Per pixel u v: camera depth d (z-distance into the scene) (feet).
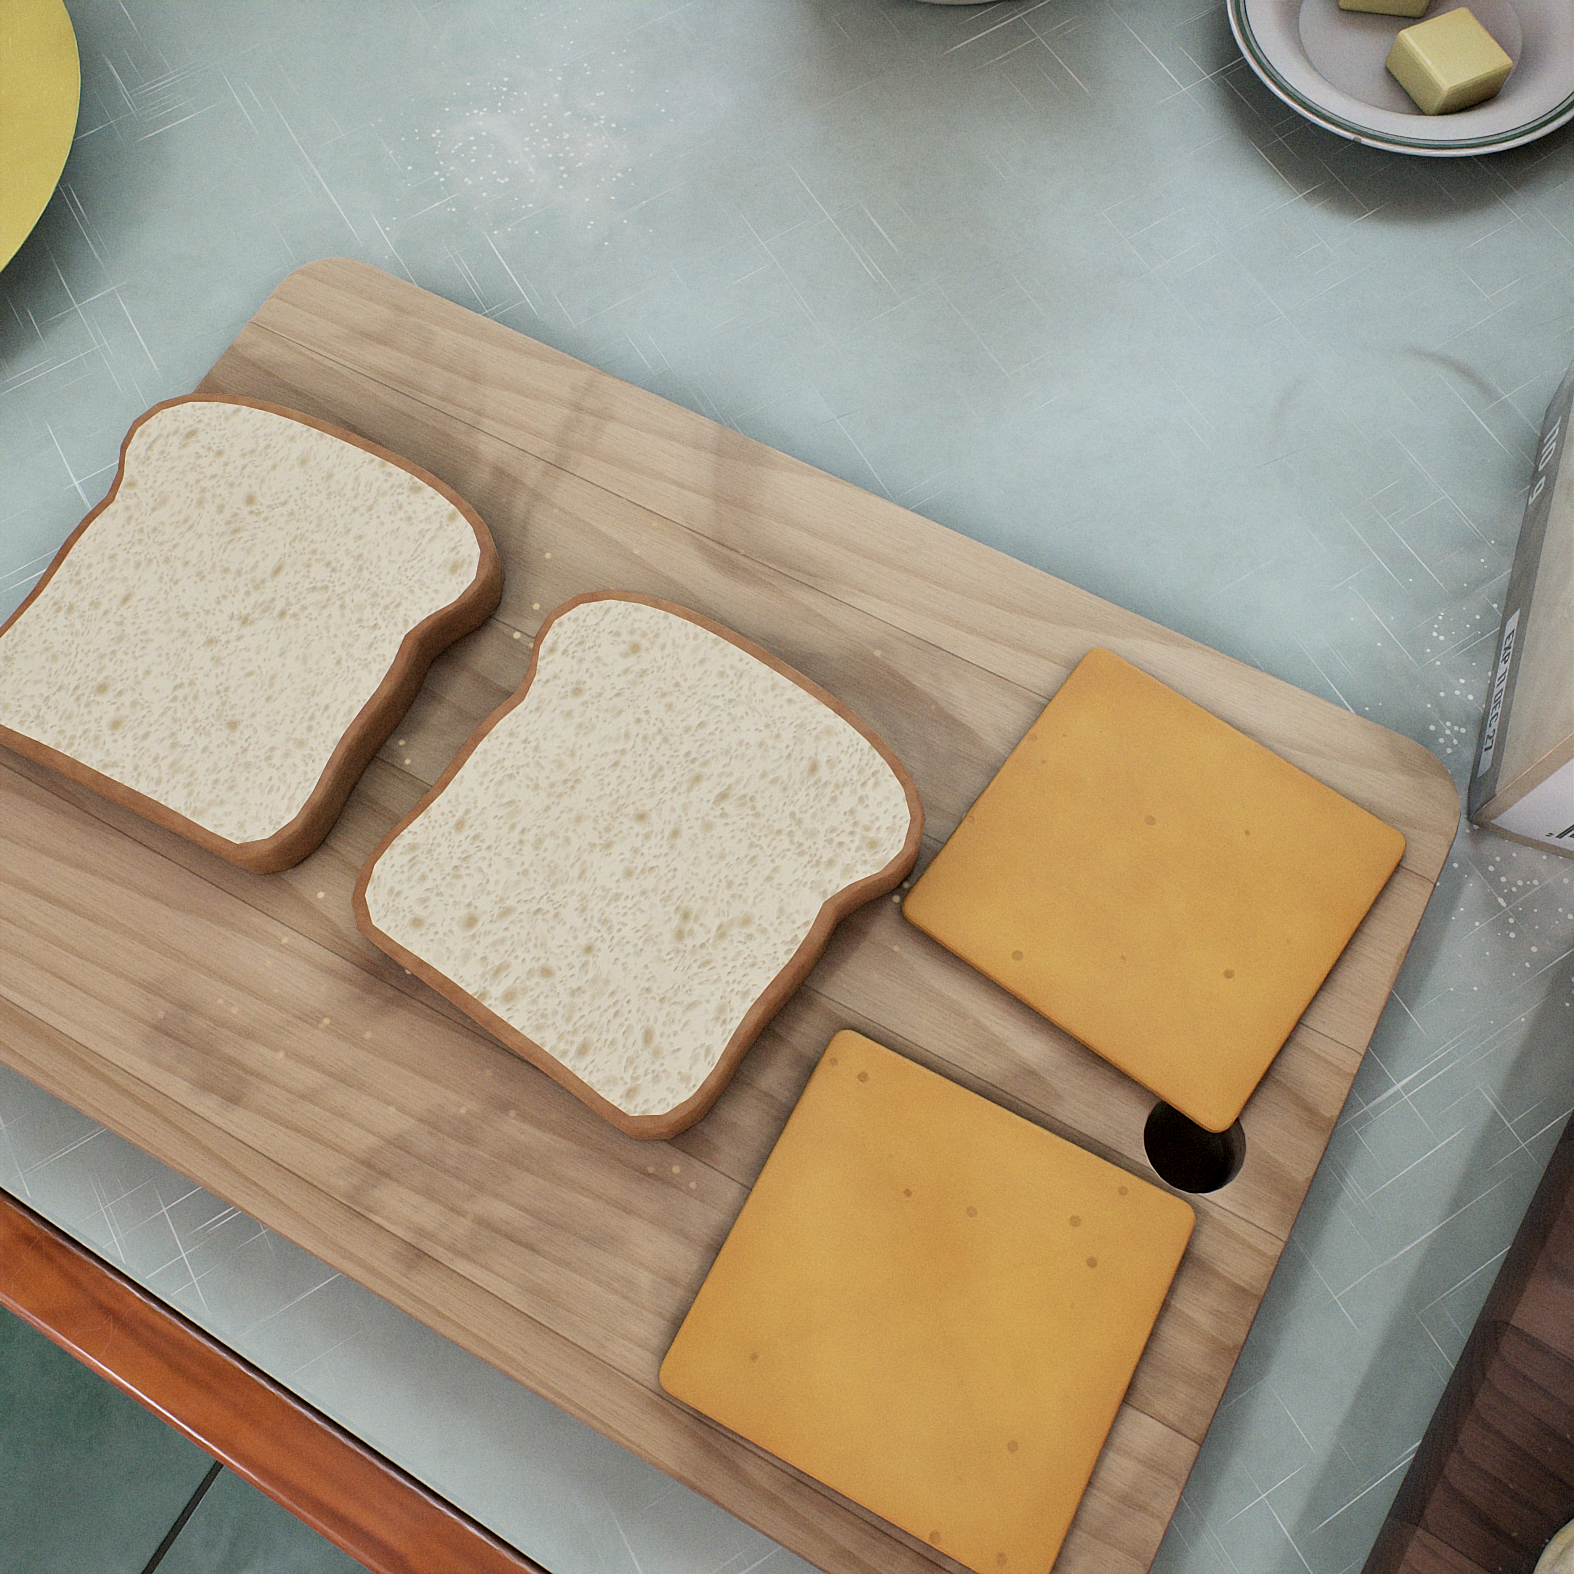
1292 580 1.279
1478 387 1.343
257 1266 1.101
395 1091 1.082
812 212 1.434
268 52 1.527
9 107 1.434
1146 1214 1.023
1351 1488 1.028
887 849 1.089
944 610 1.208
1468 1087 1.123
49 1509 3.747
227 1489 3.752
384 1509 1.040
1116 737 1.150
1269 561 1.286
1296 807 1.125
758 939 1.067
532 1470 1.047
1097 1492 0.976
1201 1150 1.112
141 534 1.201
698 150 1.466
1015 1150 1.041
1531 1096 1.119
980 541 1.301
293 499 1.209
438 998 1.105
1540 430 1.326
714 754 1.119
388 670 1.152
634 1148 1.063
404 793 1.164
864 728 1.123
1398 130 1.390
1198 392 1.350
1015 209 1.429
